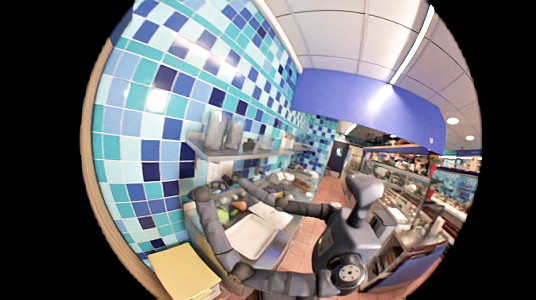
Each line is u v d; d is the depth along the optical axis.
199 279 0.172
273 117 1.167
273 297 0.283
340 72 1.191
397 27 0.230
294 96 1.435
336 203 0.565
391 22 0.230
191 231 0.414
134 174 0.194
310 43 0.895
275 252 0.404
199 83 0.433
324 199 2.961
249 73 0.709
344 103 1.167
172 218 0.366
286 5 0.474
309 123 2.628
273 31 0.730
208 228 0.234
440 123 0.467
